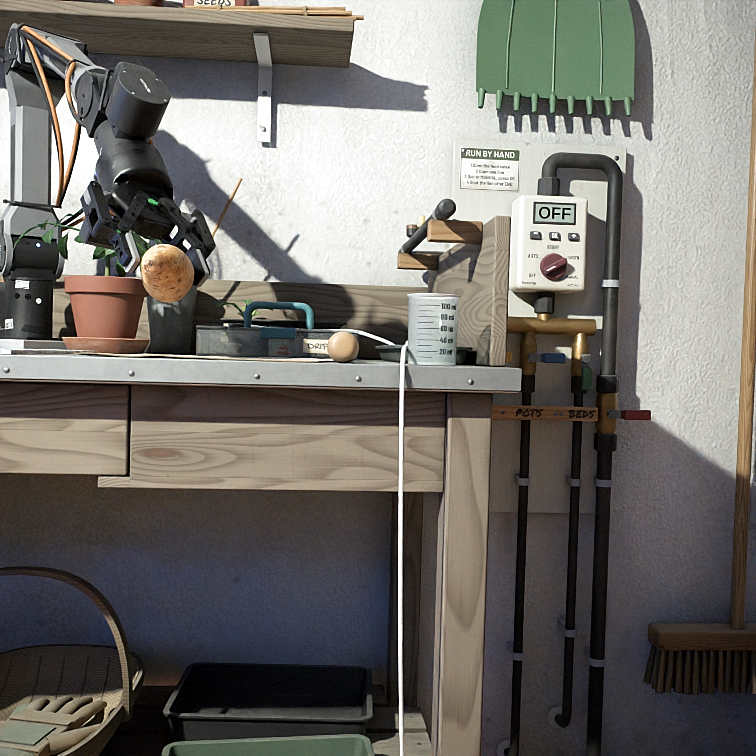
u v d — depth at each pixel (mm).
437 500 1455
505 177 1420
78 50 1088
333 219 1421
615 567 1486
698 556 1497
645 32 1455
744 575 1432
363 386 832
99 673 1262
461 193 1415
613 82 1402
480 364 958
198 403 862
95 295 1097
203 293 1369
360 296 1391
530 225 1356
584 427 1448
